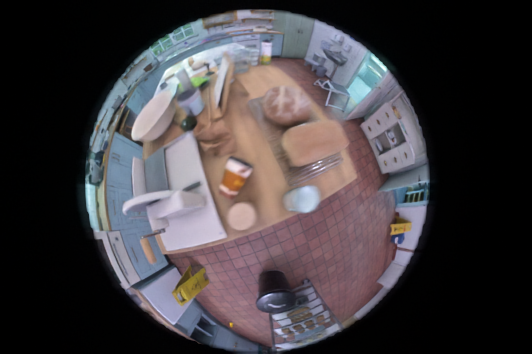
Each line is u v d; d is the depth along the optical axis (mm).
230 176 318
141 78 769
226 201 376
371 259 1042
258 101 443
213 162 398
